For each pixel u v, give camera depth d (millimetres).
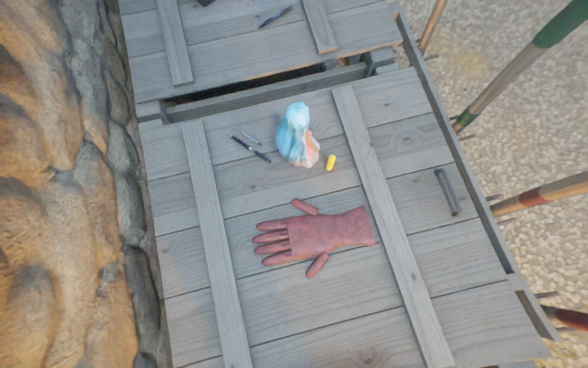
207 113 1099
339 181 896
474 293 811
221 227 847
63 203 684
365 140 909
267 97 1097
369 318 798
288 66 1001
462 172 965
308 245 835
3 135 600
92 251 719
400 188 888
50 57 799
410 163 907
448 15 2151
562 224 1770
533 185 1831
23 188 626
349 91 953
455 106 1971
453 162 996
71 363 637
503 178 1844
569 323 781
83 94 907
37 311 559
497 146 1898
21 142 618
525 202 765
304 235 841
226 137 938
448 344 780
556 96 1977
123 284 833
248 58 1011
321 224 851
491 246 841
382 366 769
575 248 1736
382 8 1053
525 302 862
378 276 824
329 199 882
